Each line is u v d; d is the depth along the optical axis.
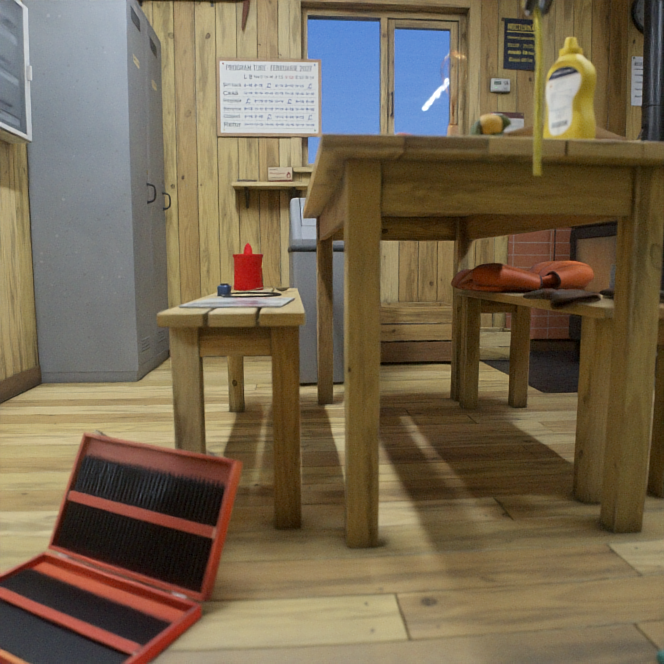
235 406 2.051
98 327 2.551
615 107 3.325
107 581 0.918
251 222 3.249
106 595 0.885
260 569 0.979
